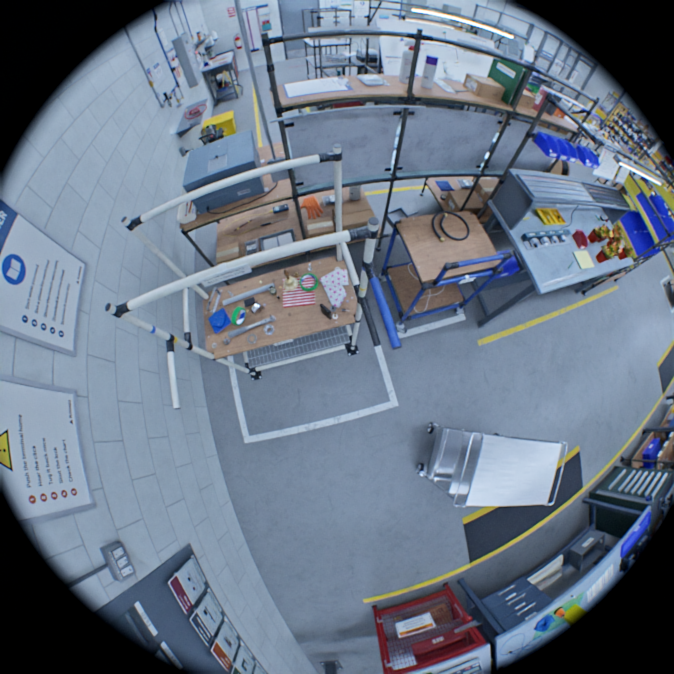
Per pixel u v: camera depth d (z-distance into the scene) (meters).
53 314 0.612
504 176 1.190
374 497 1.717
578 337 2.045
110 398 0.894
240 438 1.850
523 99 0.882
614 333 2.049
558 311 2.129
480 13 2.607
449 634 0.861
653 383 1.816
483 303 1.958
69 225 0.703
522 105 0.930
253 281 1.365
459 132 1.144
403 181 2.576
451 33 1.502
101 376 0.869
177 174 2.019
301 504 1.703
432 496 1.702
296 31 3.421
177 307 1.823
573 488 1.584
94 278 0.909
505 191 1.229
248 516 1.660
